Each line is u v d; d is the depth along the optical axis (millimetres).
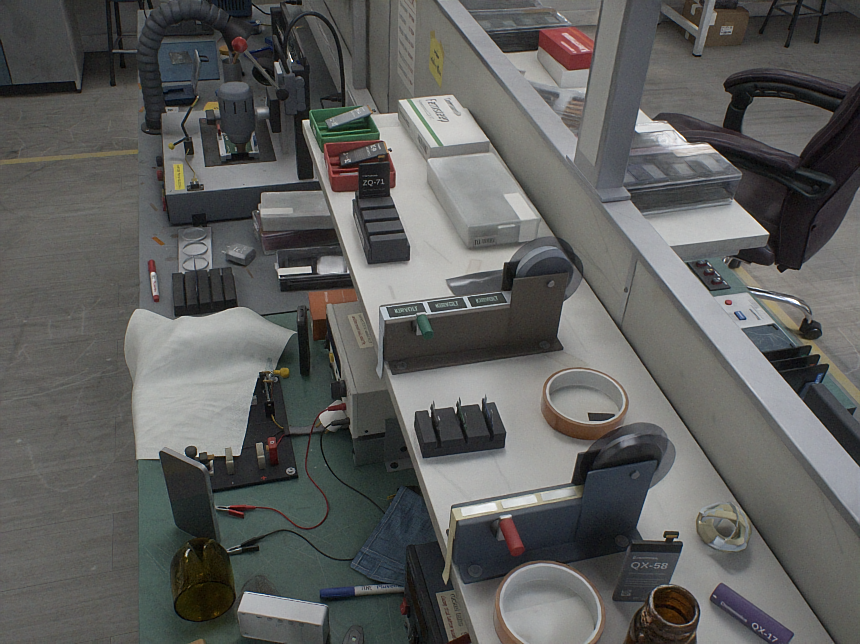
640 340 944
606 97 941
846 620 669
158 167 2054
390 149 1242
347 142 1260
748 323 1663
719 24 4949
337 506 1253
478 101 1383
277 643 1079
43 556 2095
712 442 826
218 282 1660
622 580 680
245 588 1139
